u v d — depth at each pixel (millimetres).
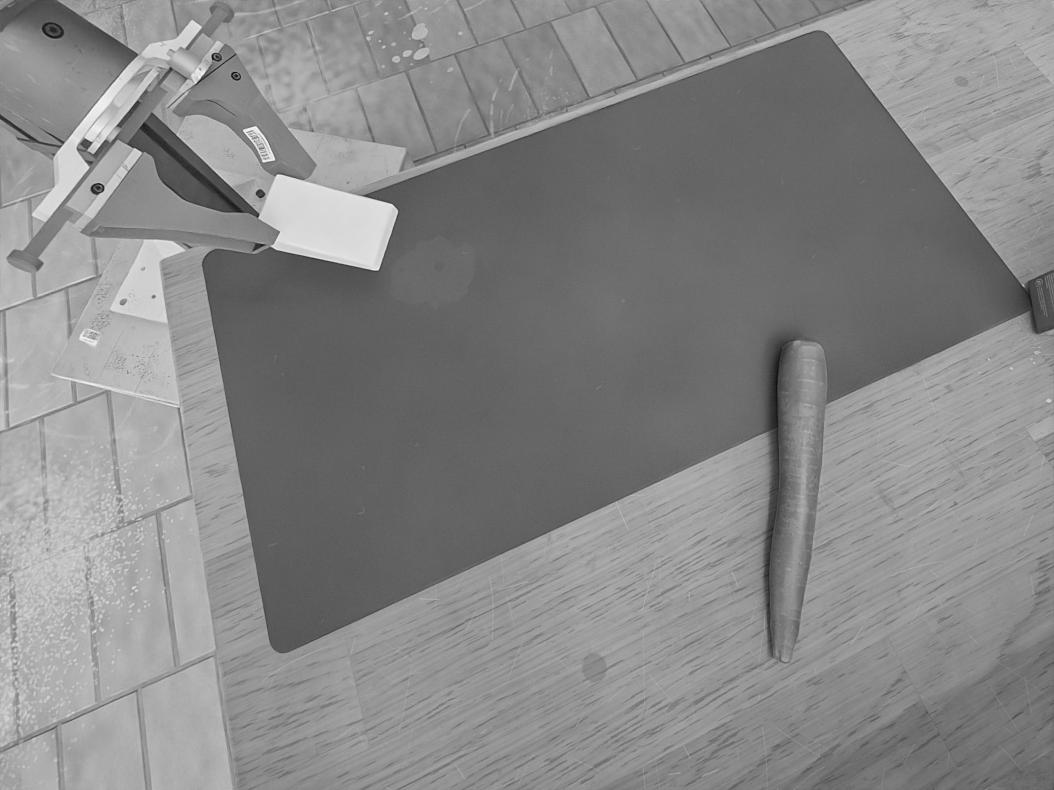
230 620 367
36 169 1407
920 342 421
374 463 398
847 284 439
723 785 330
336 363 425
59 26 298
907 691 344
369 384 419
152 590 1052
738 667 351
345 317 439
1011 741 334
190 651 1014
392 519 384
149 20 1584
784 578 354
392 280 449
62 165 303
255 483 395
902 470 391
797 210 464
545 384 416
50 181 1393
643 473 391
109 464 1139
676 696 346
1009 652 350
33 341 1240
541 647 357
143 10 1598
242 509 392
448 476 393
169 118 1456
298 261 458
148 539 1085
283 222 378
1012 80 512
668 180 477
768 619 360
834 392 409
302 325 437
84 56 302
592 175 481
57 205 298
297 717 347
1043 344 421
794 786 329
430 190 479
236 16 1582
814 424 378
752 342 424
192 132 877
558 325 432
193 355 434
